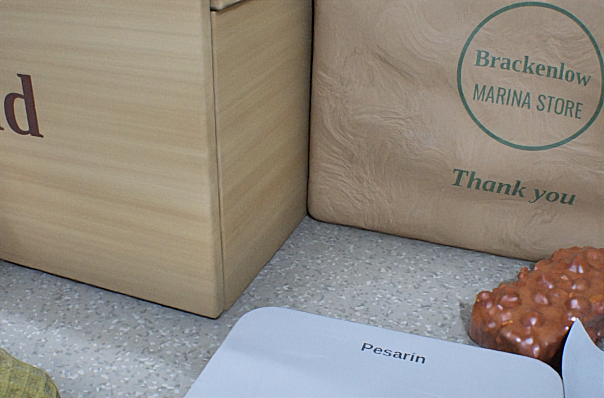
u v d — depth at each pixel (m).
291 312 0.390
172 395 0.357
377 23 0.435
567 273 0.405
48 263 0.439
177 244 0.391
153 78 0.350
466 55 0.432
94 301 0.425
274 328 0.378
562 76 0.415
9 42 0.374
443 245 0.487
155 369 0.374
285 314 0.388
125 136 0.372
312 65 0.465
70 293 0.432
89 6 0.345
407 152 0.461
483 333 0.387
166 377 0.369
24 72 0.379
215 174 0.371
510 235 0.461
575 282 0.393
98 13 0.345
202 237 0.383
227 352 0.360
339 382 0.342
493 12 0.421
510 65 0.427
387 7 0.429
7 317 0.409
